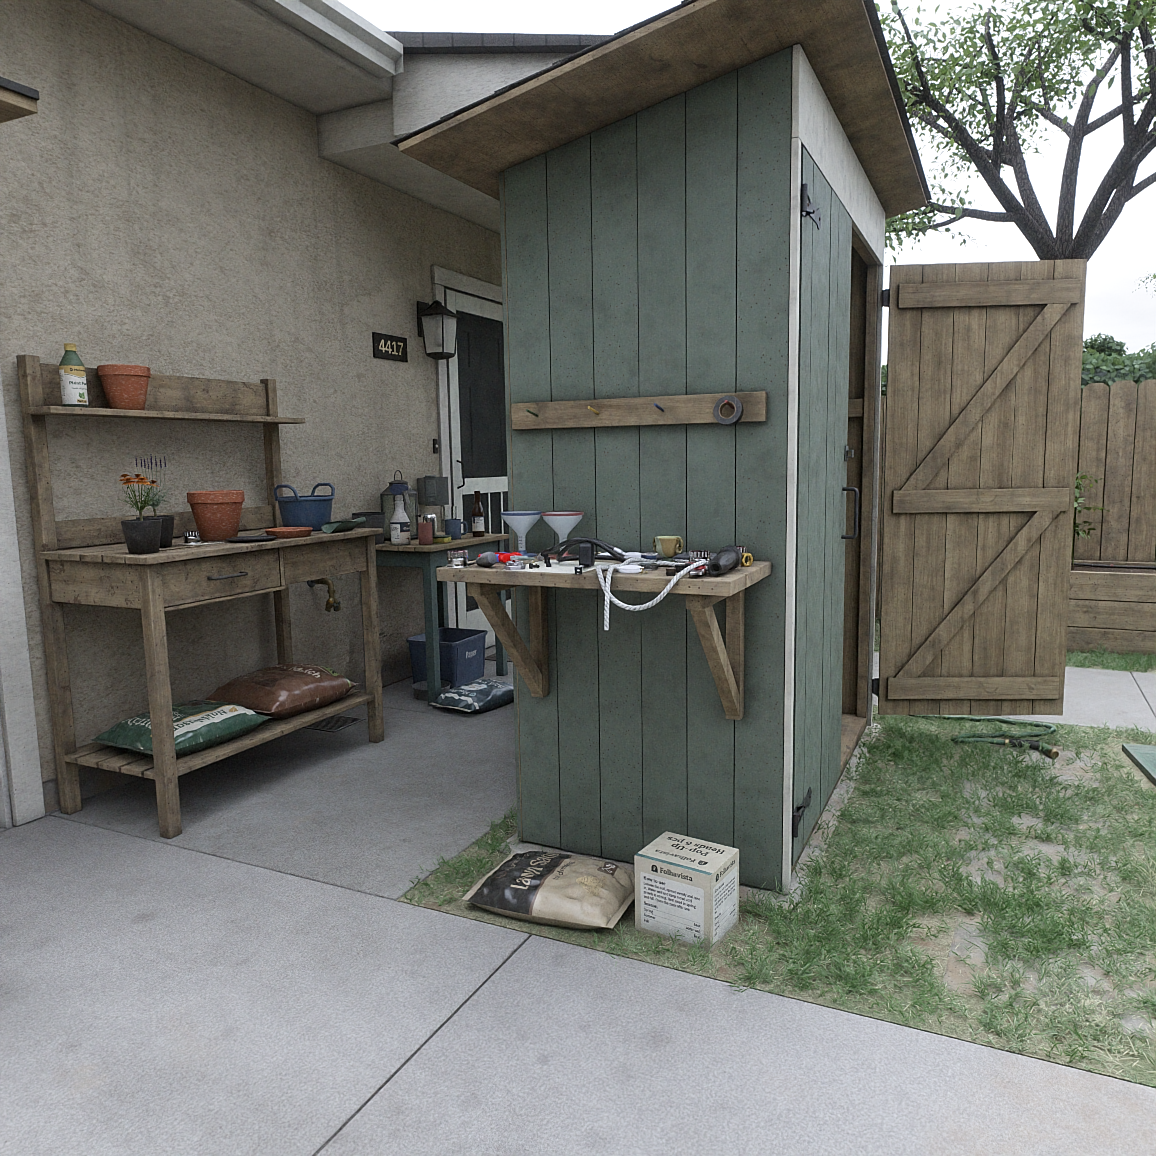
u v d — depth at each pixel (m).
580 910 2.099
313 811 2.837
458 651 4.303
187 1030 1.747
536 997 1.835
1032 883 2.309
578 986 1.871
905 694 3.538
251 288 3.533
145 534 2.583
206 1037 1.725
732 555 1.963
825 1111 1.503
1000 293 3.320
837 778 2.879
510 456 2.435
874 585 3.541
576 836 2.494
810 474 2.277
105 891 2.325
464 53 3.418
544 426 2.355
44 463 2.720
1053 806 2.763
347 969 1.948
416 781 3.088
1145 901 2.213
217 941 2.072
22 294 2.717
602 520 2.338
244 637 3.572
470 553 4.255
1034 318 3.344
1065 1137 1.437
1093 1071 1.584
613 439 2.296
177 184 3.203
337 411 4.015
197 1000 1.845
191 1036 1.729
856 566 3.571
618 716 2.390
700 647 2.262
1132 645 4.799
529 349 2.368
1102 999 1.816
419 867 2.433
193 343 3.293
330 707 3.321
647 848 2.130
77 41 2.843
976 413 3.382
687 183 2.129
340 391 4.028
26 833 2.704
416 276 4.506
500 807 2.844
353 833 2.663
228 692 3.237
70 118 2.832
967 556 3.472
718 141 2.085
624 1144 1.438
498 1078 1.597
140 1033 1.740
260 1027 1.753
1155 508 5.212
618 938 2.079
